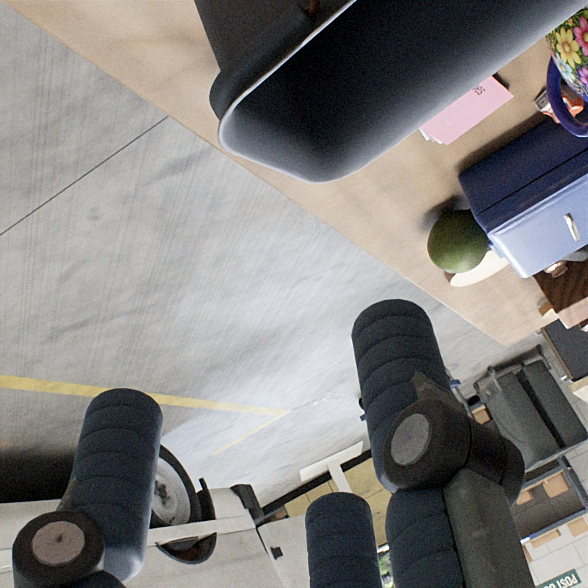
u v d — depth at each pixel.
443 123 0.777
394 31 0.464
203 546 4.571
